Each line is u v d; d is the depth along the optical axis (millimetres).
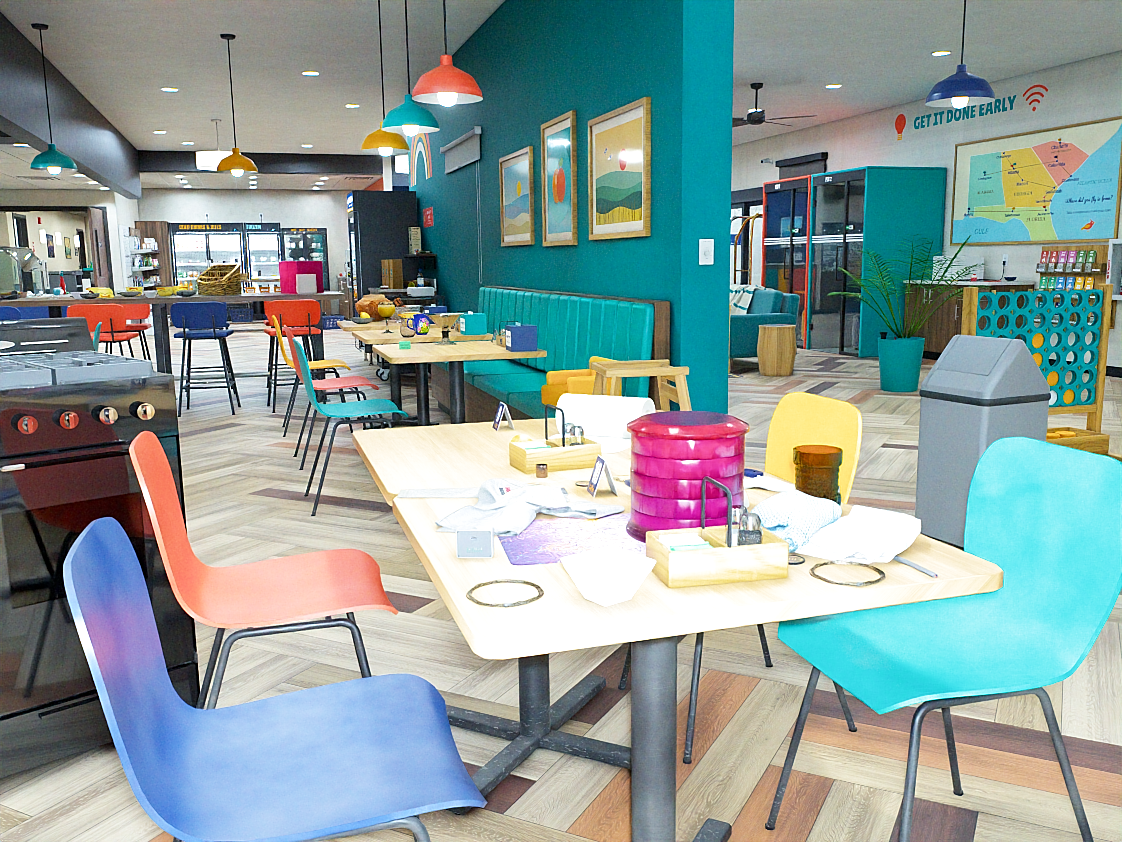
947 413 3961
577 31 5668
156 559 2405
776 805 2024
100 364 2336
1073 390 5632
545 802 2153
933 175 11461
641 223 4906
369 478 5412
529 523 1580
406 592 3535
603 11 5249
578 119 5752
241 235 19408
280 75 9852
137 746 1281
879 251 11403
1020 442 1938
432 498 1789
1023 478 1920
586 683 2672
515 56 6962
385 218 11093
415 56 9025
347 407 4933
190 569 2192
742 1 7236
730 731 2466
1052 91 9952
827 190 12347
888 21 7909
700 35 4362
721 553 1290
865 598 1271
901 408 7662
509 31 7071
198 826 1250
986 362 3876
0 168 12377
